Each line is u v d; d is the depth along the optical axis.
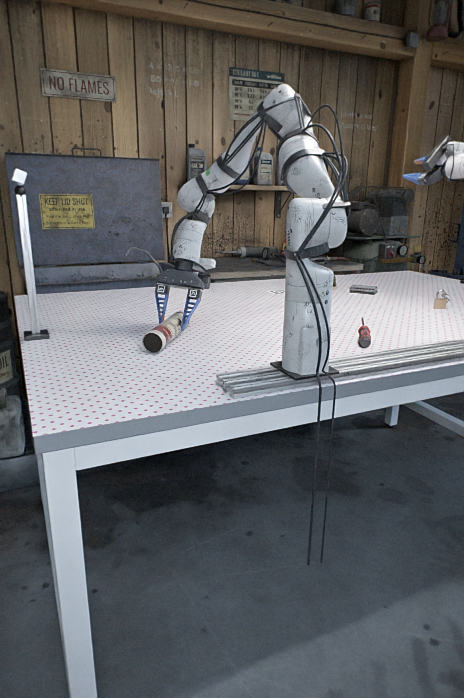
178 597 1.570
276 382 0.930
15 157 2.357
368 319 1.508
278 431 2.693
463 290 2.010
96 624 1.468
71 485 0.812
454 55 3.207
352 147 3.225
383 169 3.378
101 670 1.326
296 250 0.889
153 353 1.157
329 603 1.554
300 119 1.052
